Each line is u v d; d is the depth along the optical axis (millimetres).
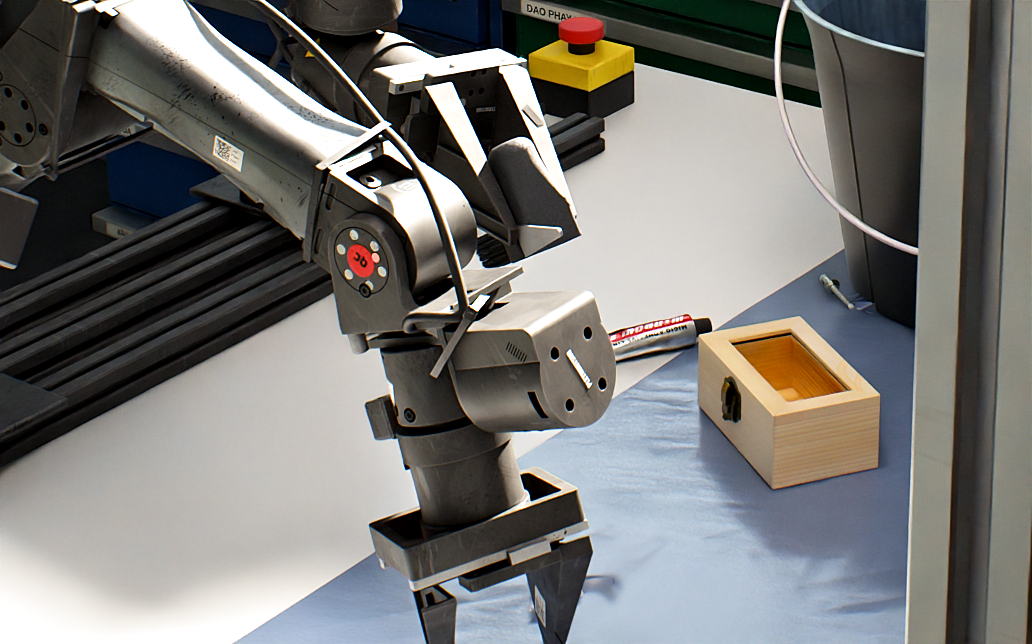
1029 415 699
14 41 1460
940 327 707
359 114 1556
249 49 3321
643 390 1833
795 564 1617
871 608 1571
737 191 2168
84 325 1860
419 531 1436
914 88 1822
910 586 738
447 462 1380
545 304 1360
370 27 1555
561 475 1720
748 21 2823
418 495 1401
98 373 1791
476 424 1364
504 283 1378
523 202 1473
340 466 1732
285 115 1409
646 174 2202
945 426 716
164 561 1619
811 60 2768
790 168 2215
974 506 729
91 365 1804
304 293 1953
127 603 1574
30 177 1518
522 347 1328
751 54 2787
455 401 1380
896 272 1911
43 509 1678
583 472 1724
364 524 1662
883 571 1610
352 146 1389
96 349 1871
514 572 1385
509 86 1529
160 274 1941
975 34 677
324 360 1876
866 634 1544
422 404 1381
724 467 1731
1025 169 678
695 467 1731
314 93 1581
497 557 1386
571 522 1402
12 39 1461
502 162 1481
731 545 1638
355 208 1366
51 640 1536
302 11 1561
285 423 1787
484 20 3077
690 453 1749
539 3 2949
